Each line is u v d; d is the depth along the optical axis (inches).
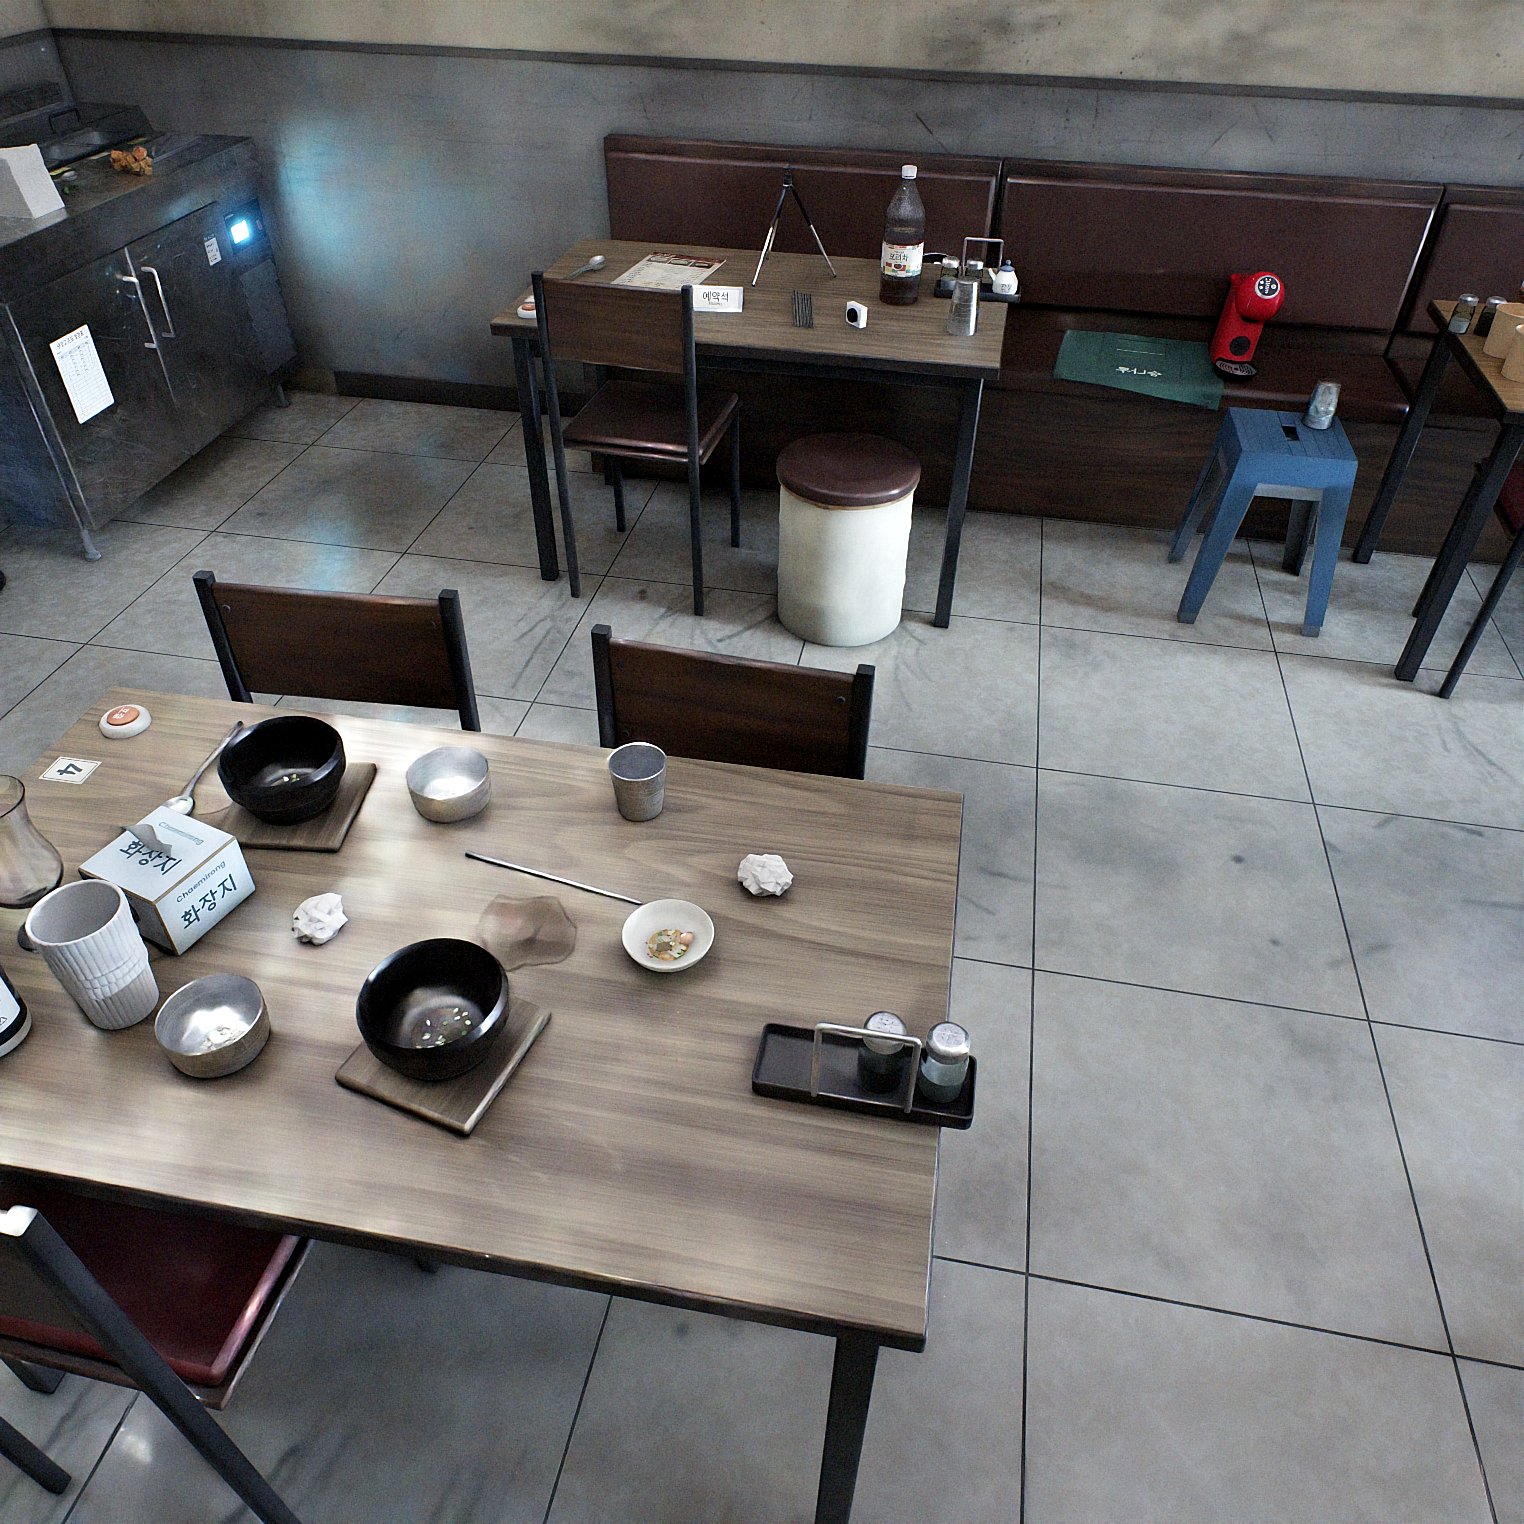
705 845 55.63
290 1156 42.86
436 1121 43.66
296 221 150.91
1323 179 124.42
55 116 131.20
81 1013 47.69
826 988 49.11
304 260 154.05
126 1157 42.75
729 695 59.92
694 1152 43.17
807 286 117.59
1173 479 134.07
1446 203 123.42
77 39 141.79
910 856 55.21
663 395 121.55
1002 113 127.91
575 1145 43.33
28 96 138.29
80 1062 45.88
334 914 50.77
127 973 45.62
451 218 146.81
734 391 137.54
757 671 58.51
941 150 131.35
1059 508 138.97
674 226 138.72
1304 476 112.10
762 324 109.21
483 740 61.52
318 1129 43.73
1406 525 132.24
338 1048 46.52
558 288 103.12
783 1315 38.84
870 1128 44.02
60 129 140.63
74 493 122.35
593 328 104.66
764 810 57.57
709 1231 40.82
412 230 148.73
